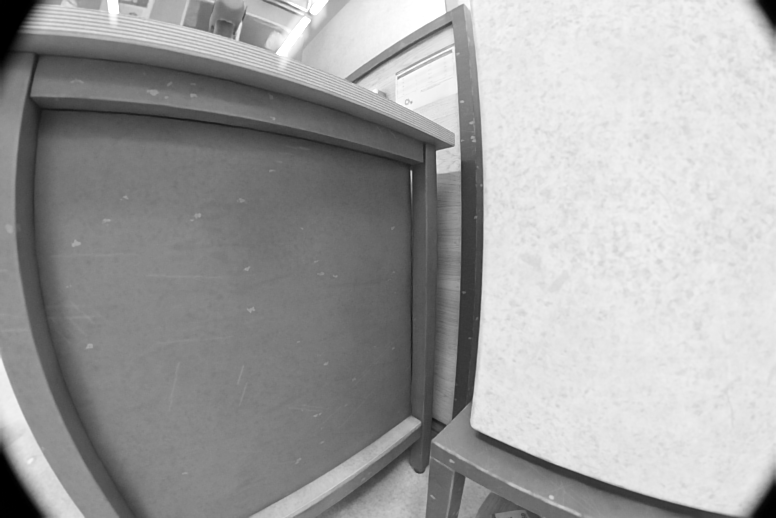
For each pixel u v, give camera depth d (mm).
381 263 468
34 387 100
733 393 93
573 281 185
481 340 252
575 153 174
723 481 83
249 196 290
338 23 878
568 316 189
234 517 260
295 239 342
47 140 121
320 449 383
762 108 70
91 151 156
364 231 434
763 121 72
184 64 179
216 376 266
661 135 126
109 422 167
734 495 72
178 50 159
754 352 86
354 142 363
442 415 648
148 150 199
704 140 105
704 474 96
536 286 208
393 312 501
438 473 269
